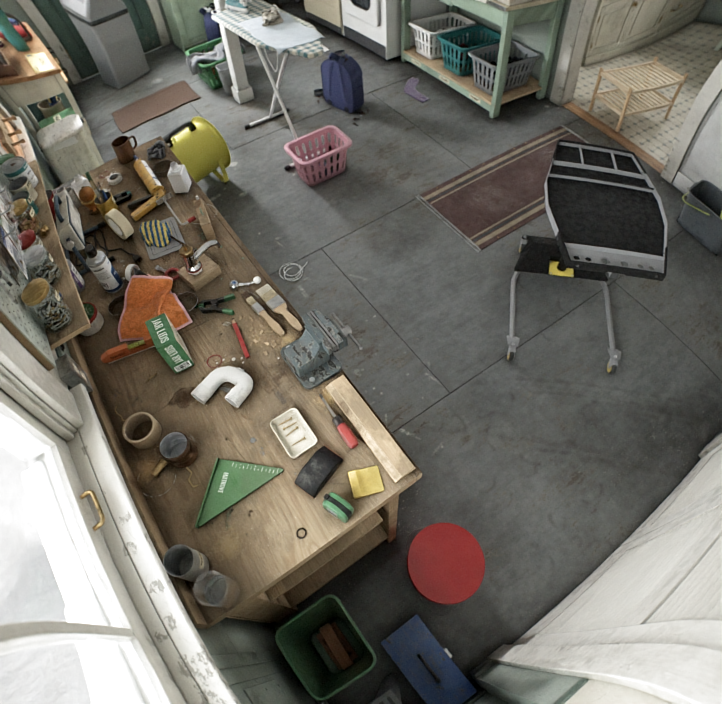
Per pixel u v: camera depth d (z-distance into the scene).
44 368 1.013
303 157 3.169
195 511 1.196
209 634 1.085
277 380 1.384
